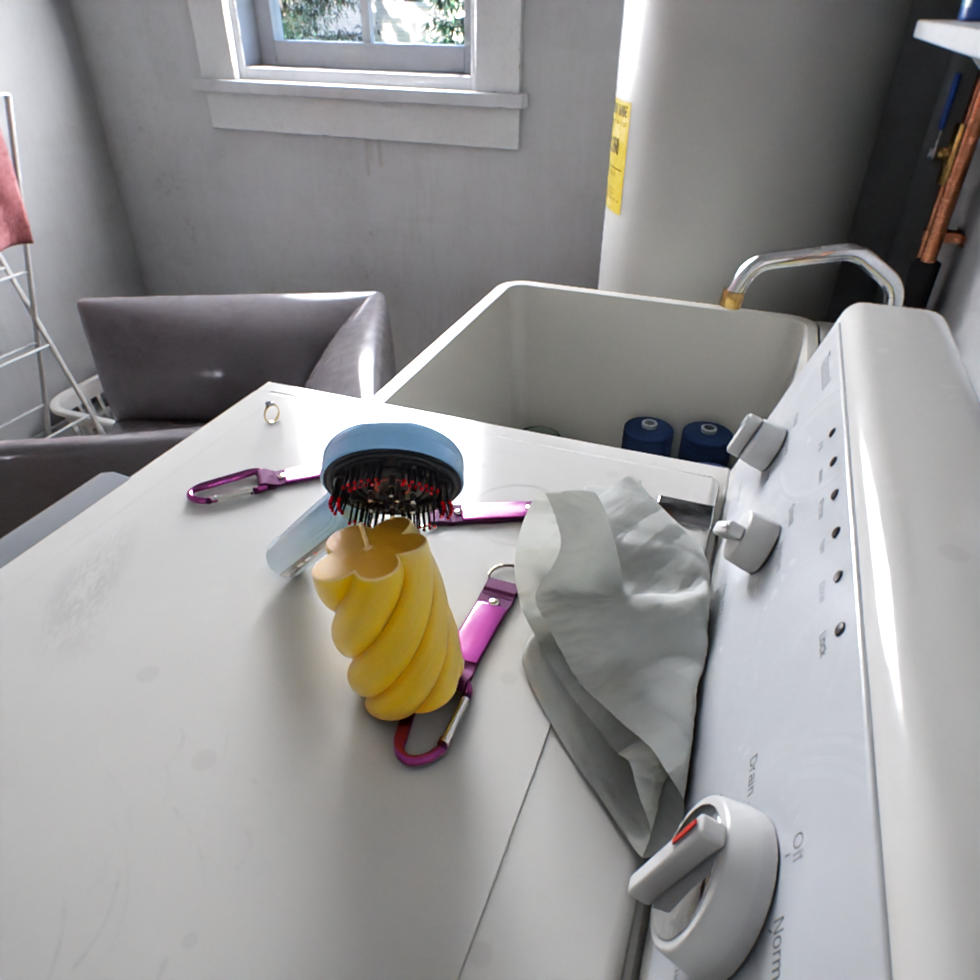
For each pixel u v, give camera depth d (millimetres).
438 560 554
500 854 364
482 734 423
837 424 445
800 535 410
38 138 2029
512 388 1397
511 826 376
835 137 1164
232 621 498
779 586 401
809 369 581
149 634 487
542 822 380
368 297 1655
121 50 2054
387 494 419
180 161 2179
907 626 274
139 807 383
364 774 401
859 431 411
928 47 1441
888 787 227
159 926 334
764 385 1243
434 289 2108
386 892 348
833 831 239
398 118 1866
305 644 481
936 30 753
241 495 616
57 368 2235
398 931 333
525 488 637
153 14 1965
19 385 2127
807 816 258
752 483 574
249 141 2065
